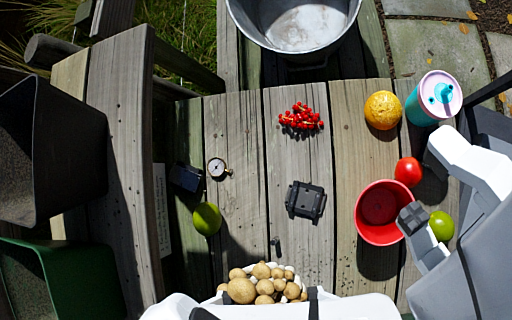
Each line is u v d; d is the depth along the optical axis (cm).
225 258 60.1
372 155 51.5
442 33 114.9
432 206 47.7
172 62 65.3
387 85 50.4
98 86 29.4
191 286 62.7
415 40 120.1
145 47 27.7
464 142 10.5
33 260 25.8
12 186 24.3
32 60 37.9
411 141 49.1
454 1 110.6
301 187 54.5
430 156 11.4
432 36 117.0
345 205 53.0
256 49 93.6
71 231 31.0
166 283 59.9
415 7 118.8
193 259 62.4
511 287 6.8
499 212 7.1
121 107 28.1
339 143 53.4
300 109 54.3
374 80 51.2
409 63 121.8
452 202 46.3
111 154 28.5
